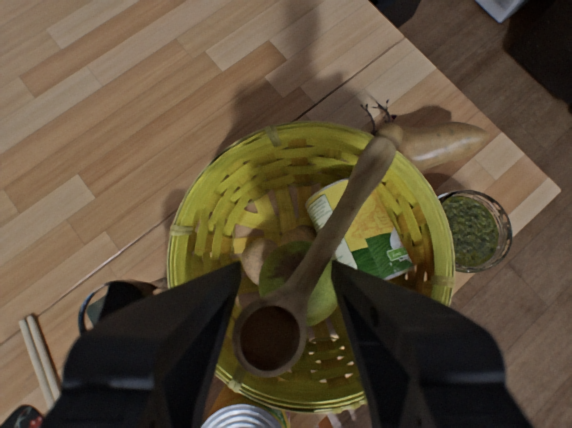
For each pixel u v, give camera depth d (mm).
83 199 368
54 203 366
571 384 1192
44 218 363
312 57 413
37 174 373
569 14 1148
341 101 402
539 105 1423
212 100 397
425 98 405
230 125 391
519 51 1372
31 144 380
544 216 1320
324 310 255
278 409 257
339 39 420
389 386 97
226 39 415
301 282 130
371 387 97
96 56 405
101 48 408
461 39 1481
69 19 415
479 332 71
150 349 67
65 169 375
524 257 1284
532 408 1172
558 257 1288
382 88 407
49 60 403
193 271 283
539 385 1189
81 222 363
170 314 82
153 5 423
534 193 382
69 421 60
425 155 325
